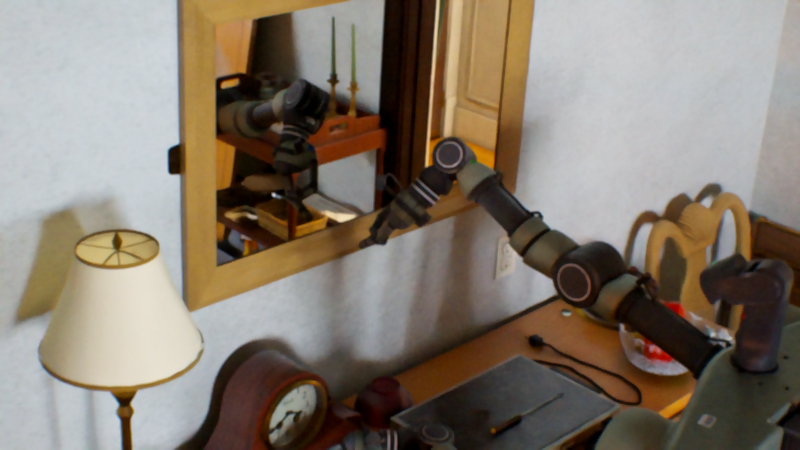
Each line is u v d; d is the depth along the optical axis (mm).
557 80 2895
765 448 1609
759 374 1765
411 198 2361
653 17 3091
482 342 2959
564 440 2522
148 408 2335
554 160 2997
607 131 3118
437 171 2337
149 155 2135
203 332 2369
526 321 3064
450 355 2897
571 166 3058
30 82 1924
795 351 1833
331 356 2659
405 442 2333
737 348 1780
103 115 2041
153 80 2088
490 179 2323
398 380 2785
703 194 3588
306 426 2455
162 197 2187
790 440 1668
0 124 1911
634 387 2801
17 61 1895
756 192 3795
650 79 3178
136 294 1888
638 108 3184
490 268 2962
